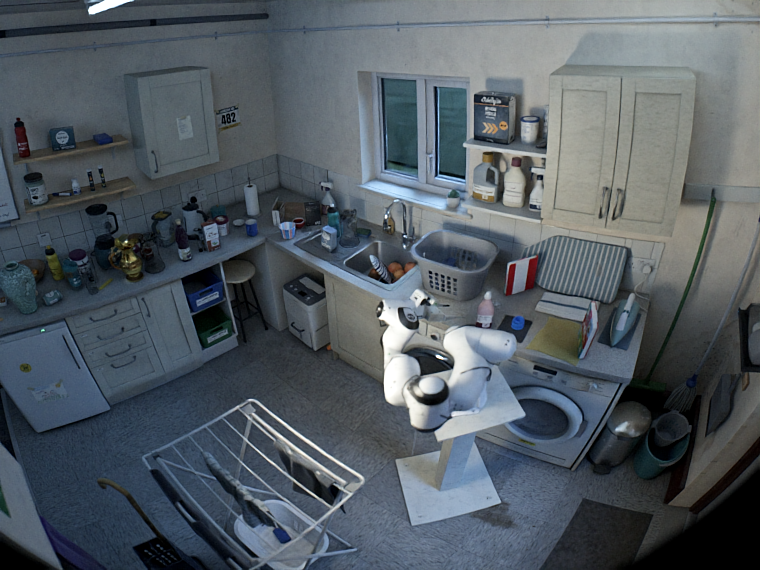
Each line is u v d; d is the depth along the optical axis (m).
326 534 0.870
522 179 1.708
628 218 1.216
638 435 0.855
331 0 2.693
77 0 1.612
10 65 1.836
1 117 1.782
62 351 1.404
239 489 0.676
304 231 2.502
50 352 1.352
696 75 1.225
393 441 1.471
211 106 2.522
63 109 2.076
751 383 0.548
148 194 2.459
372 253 2.307
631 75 1.236
